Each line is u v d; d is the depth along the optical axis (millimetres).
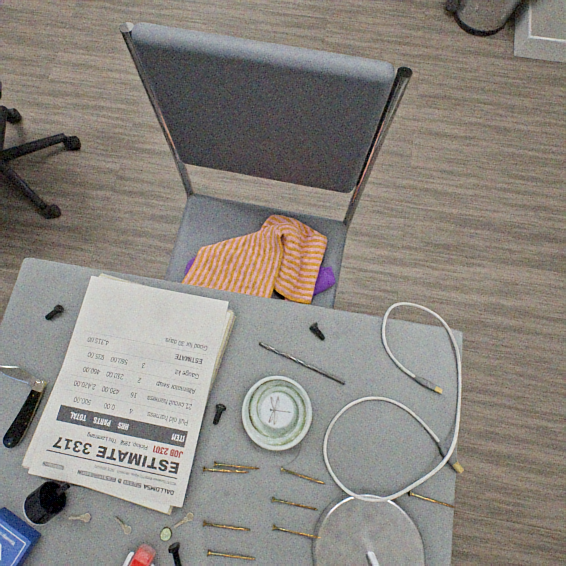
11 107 1443
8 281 1273
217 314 478
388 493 438
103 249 1297
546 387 1165
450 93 1432
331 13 1533
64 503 431
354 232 1299
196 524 433
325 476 444
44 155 1390
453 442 439
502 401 1157
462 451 1124
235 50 437
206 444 454
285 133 547
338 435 455
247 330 487
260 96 490
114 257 1289
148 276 1271
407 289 1247
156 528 433
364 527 419
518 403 1155
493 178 1342
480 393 1164
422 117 1407
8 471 450
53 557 427
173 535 431
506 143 1376
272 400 457
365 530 418
